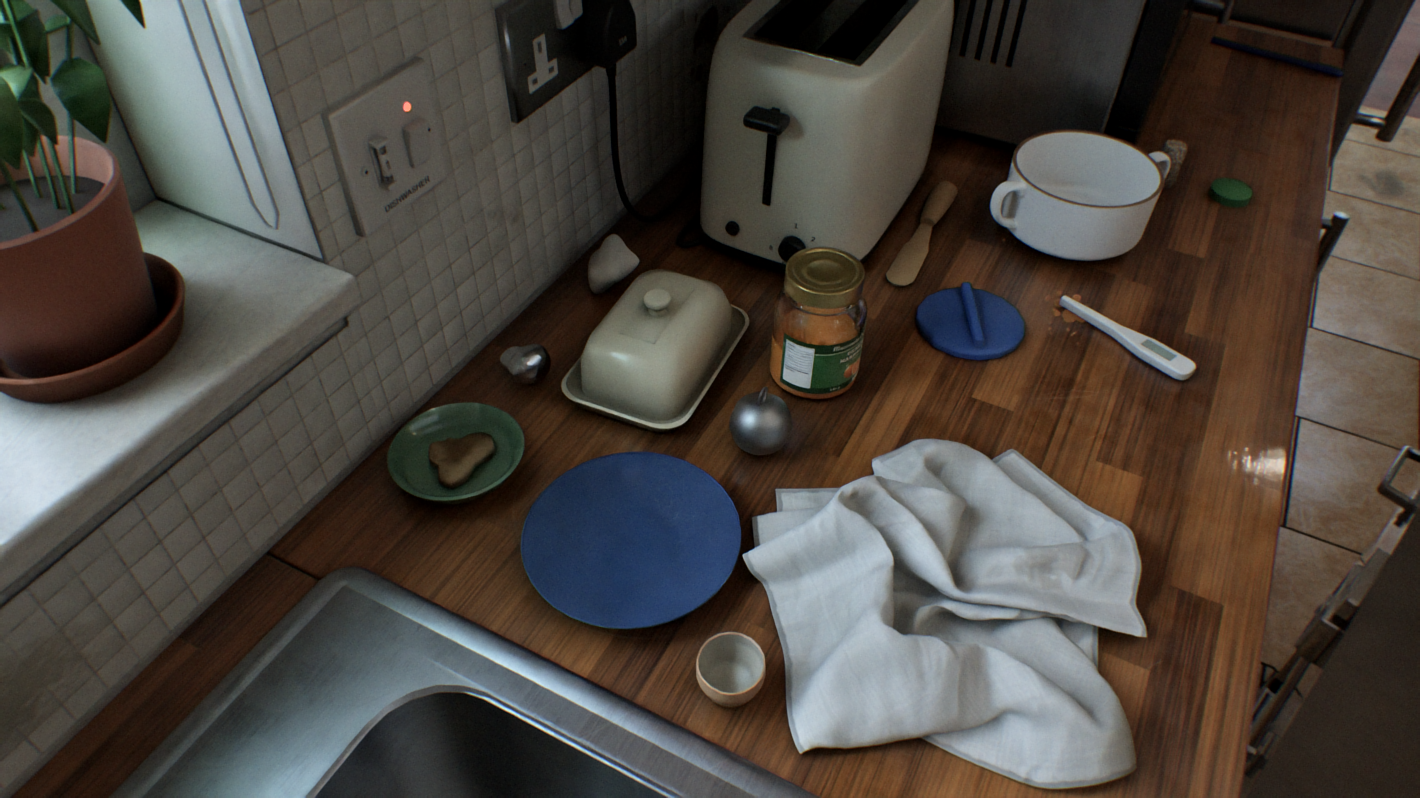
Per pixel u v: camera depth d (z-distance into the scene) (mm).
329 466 700
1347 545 1828
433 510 695
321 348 652
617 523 680
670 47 938
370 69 608
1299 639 1059
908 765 568
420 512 693
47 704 551
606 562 657
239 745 568
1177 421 770
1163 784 563
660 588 639
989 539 683
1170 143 986
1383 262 2462
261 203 623
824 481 719
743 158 829
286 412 643
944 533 664
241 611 634
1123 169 943
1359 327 2278
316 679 598
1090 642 627
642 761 564
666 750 569
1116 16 912
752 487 714
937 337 823
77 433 520
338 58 583
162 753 562
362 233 641
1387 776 848
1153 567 670
